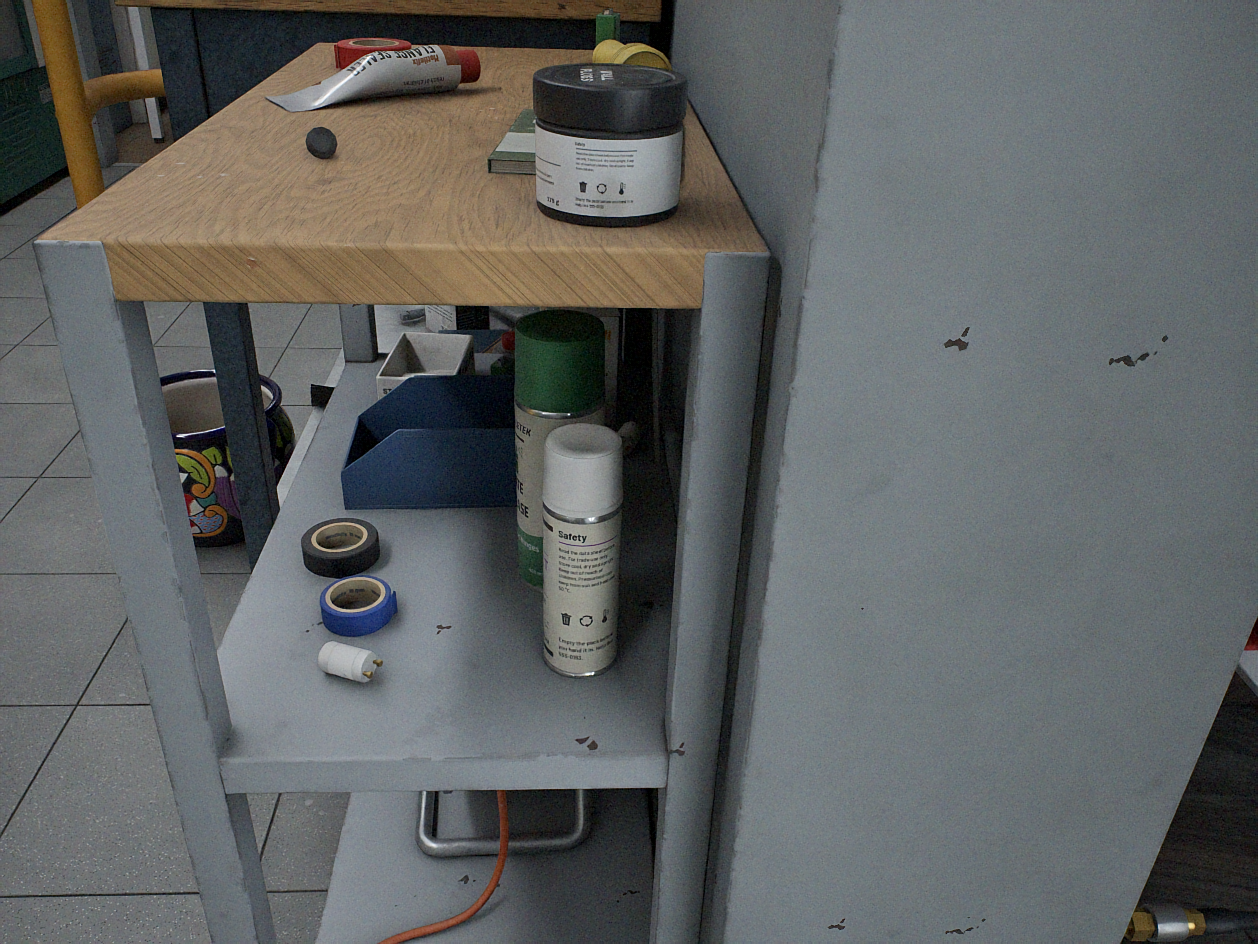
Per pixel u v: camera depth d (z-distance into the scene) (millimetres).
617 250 487
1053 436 496
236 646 725
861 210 436
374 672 706
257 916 714
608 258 488
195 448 1585
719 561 576
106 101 3047
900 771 603
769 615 541
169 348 2392
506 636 744
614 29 899
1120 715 589
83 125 2796
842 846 632
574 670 704
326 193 549
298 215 514
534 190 568
